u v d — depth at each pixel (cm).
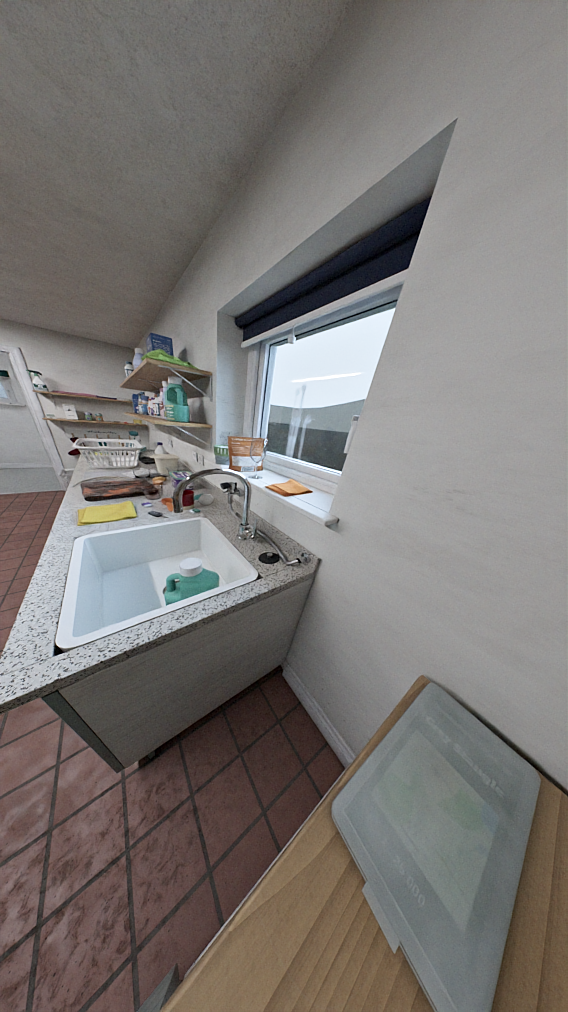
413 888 22.7
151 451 238.1
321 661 76.2
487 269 28.9
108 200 72.0
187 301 108.2
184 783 67.8
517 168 25.6
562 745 31.9
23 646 39.4
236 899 52.2
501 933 21.5
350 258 49.8
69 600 49.1
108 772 68.4
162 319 146.5
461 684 41.3
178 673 53.9
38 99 49.4
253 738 78.9
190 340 114.7
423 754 32.4
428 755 32.3
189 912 50.3
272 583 60.9
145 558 88.6
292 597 68.2
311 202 46.7
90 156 59.8
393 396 41.1
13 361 207.7
